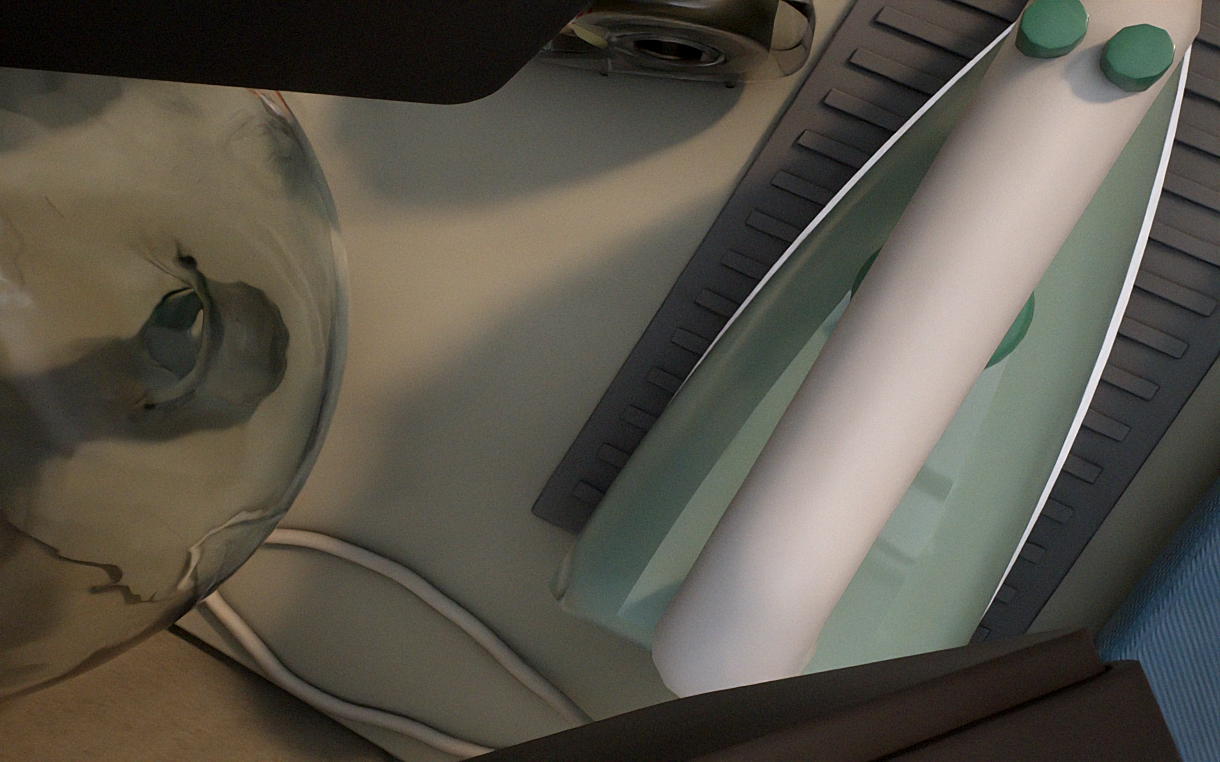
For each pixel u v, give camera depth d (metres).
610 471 0.390
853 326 0.236
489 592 0.402
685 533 0.306
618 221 0.395
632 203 0.394
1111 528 0.364
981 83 0.241
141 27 0.064
